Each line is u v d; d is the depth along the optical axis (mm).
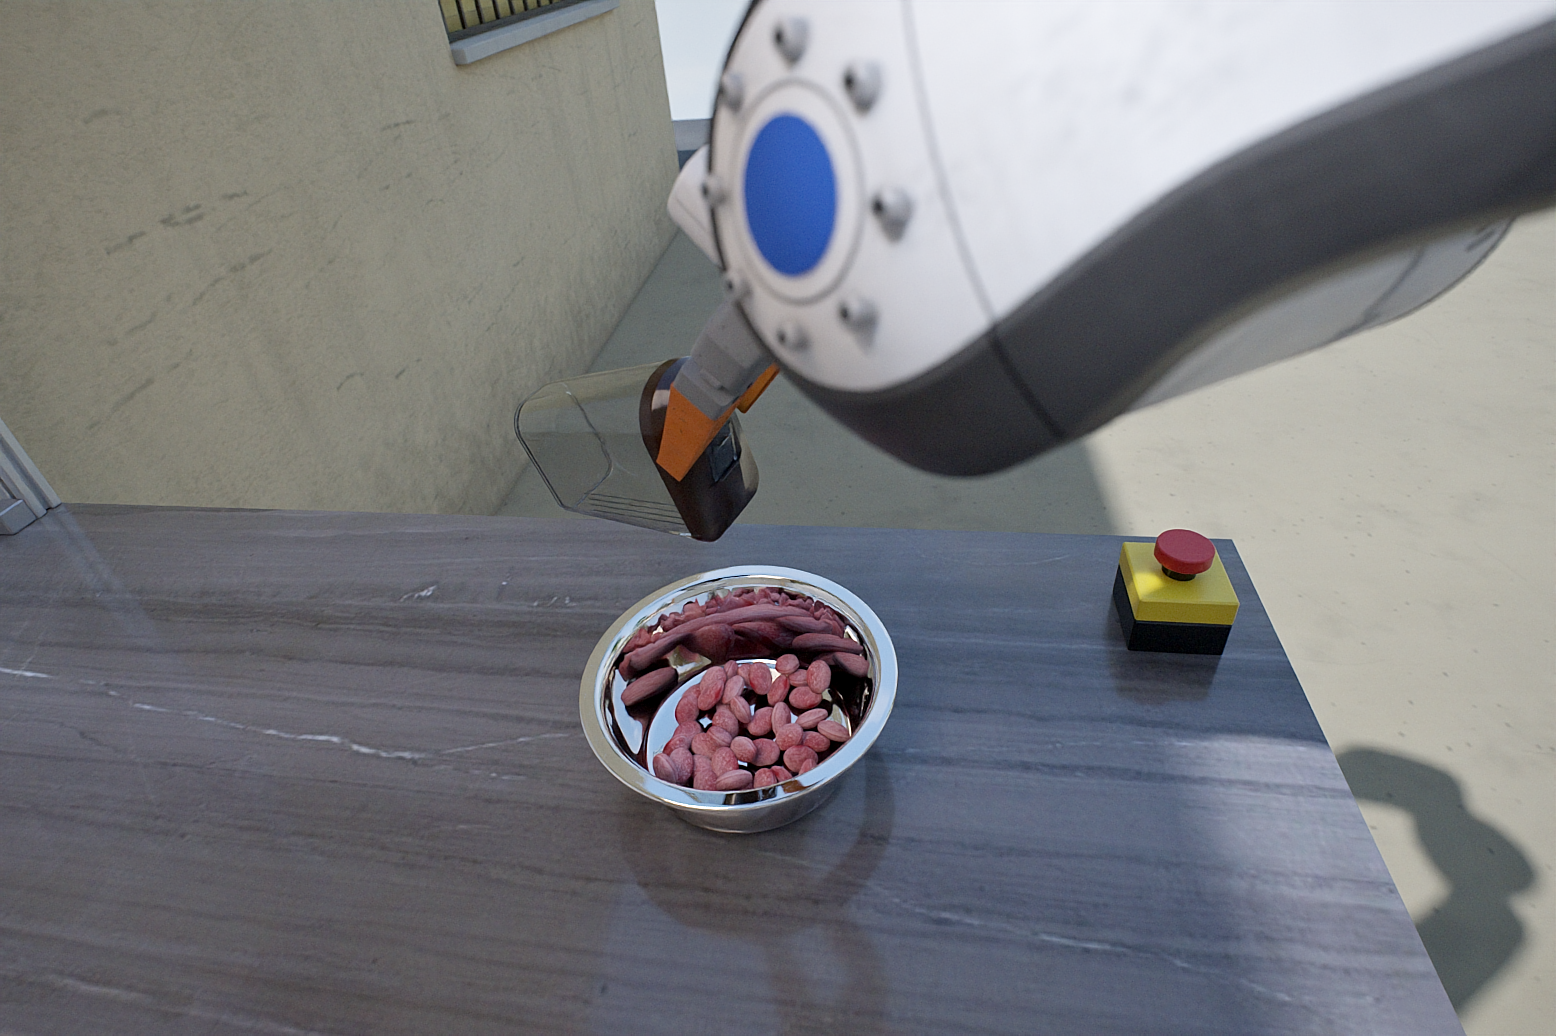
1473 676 1583
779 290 130
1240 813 507
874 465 2333
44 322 1057
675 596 602
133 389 1182
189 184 1277
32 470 878
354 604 732
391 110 1798
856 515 2146
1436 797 1385
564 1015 441
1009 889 479
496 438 2282
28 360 1037
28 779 598
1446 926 1216
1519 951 1182
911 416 127
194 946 487
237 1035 444
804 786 460
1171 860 486
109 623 735
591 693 528
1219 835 497
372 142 1731
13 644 721
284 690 652
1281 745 545
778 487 2278
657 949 466
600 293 3113
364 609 725
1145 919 460
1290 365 2630
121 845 547
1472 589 1771
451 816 546
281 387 1471
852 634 574
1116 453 2294
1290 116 80
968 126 99
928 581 702
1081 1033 416
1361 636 1685
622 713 556
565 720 606
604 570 745
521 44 2439
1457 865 1289
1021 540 737
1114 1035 414
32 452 1042
